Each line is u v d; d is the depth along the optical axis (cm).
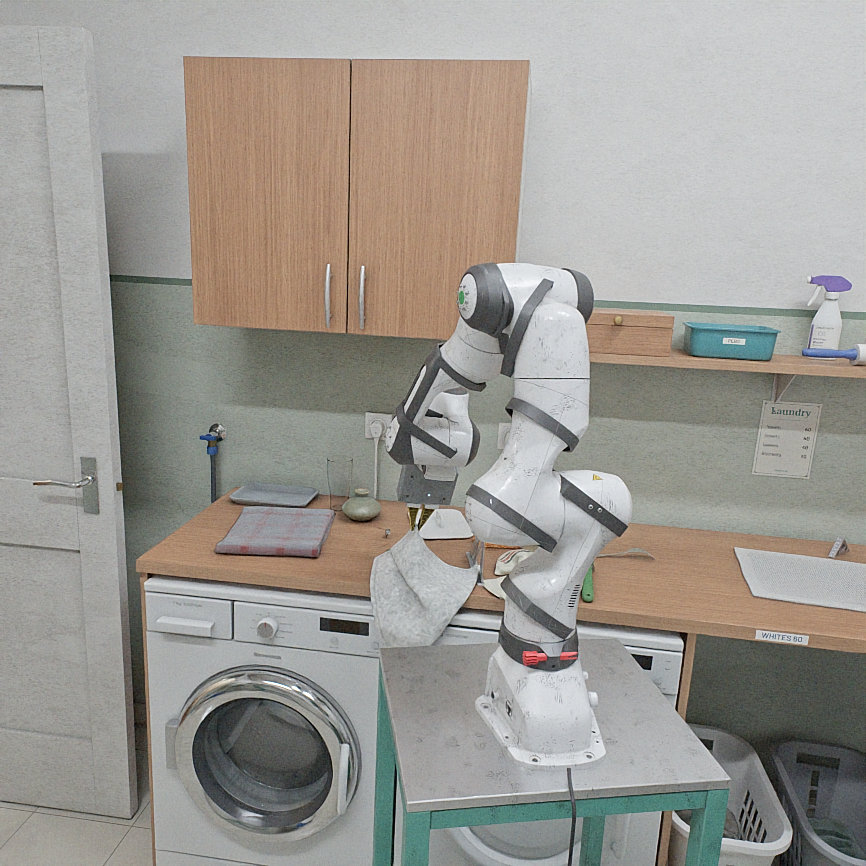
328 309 174.0
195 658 171.8
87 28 202.3
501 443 210.2
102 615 195.9
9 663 205.8
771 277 190.2
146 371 222.8
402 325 175.5
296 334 213.0
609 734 110.2
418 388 131.5
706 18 179.3
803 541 199.5
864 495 199.1
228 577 166.4
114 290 218.4
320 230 173.3
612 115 187.2
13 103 169.3
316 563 171.1
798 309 190.9
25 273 178.4
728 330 177.3
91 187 169.5
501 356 124.7
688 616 153.5
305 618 164.5
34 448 189.1
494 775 100.4
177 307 216.6
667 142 186.7
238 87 168.7
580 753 104.2
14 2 203.7
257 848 181.5
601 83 185.9
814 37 176.9
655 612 154.5
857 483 198.7
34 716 208.6
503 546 184.4
